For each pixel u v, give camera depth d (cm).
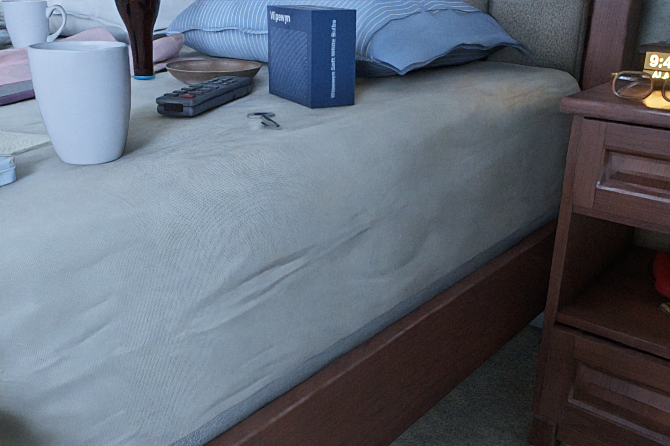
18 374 47.8
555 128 116.4
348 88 85.7
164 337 57.7
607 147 94.7
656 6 126.2
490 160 99.4
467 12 115.7
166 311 57.2
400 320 87.3
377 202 78.5
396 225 83.1
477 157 95.9
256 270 64.8
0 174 52.4
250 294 65.0
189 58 126.3
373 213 78.4
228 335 63.8
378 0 105.0
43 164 59.0
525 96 107.0
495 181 102.4
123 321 53.9
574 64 128.7
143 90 94.8
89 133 57.3
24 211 48.9
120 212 53.1
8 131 69.1
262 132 71.8
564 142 121.4
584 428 109.2
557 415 111.9
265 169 64.8
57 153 59.5
